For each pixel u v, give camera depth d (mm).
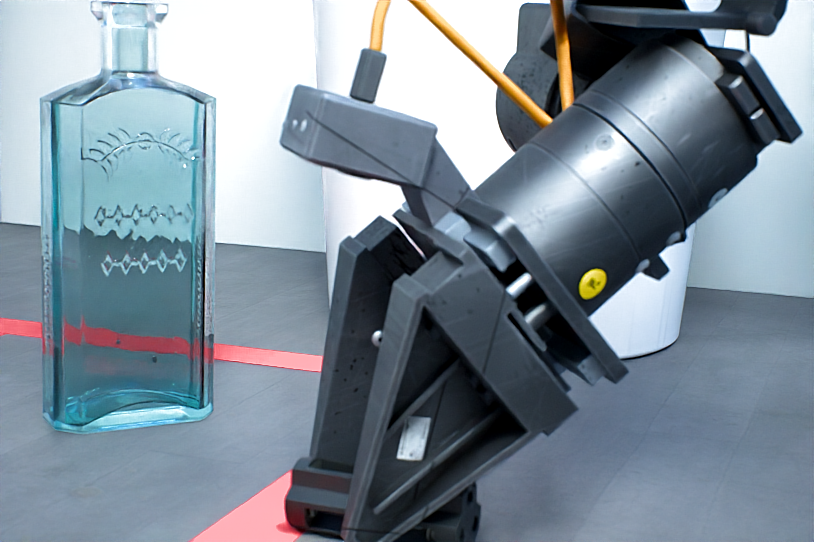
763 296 1009
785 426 681
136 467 586
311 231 1128
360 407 535
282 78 1116
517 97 510
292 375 743
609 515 549
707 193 502
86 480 568
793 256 1009
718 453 634
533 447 633
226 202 1149
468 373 483
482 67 503
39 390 697
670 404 713
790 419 693
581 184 488
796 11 983
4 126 1207
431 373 484
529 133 573
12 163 1210
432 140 474
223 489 563
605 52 539
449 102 753
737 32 998
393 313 472
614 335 793
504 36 737
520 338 467
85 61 1171
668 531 534
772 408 712
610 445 640
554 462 612
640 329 804
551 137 503
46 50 1182
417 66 756
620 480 592
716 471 608
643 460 620
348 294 524
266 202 1137
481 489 574
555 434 654
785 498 577
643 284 796
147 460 596
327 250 856
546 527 534
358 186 800
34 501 542
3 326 830
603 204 488
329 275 856
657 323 815
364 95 486
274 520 530
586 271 490
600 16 521
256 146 1133
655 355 817
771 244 1013
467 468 484
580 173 489
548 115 557
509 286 464
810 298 1008
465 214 484
